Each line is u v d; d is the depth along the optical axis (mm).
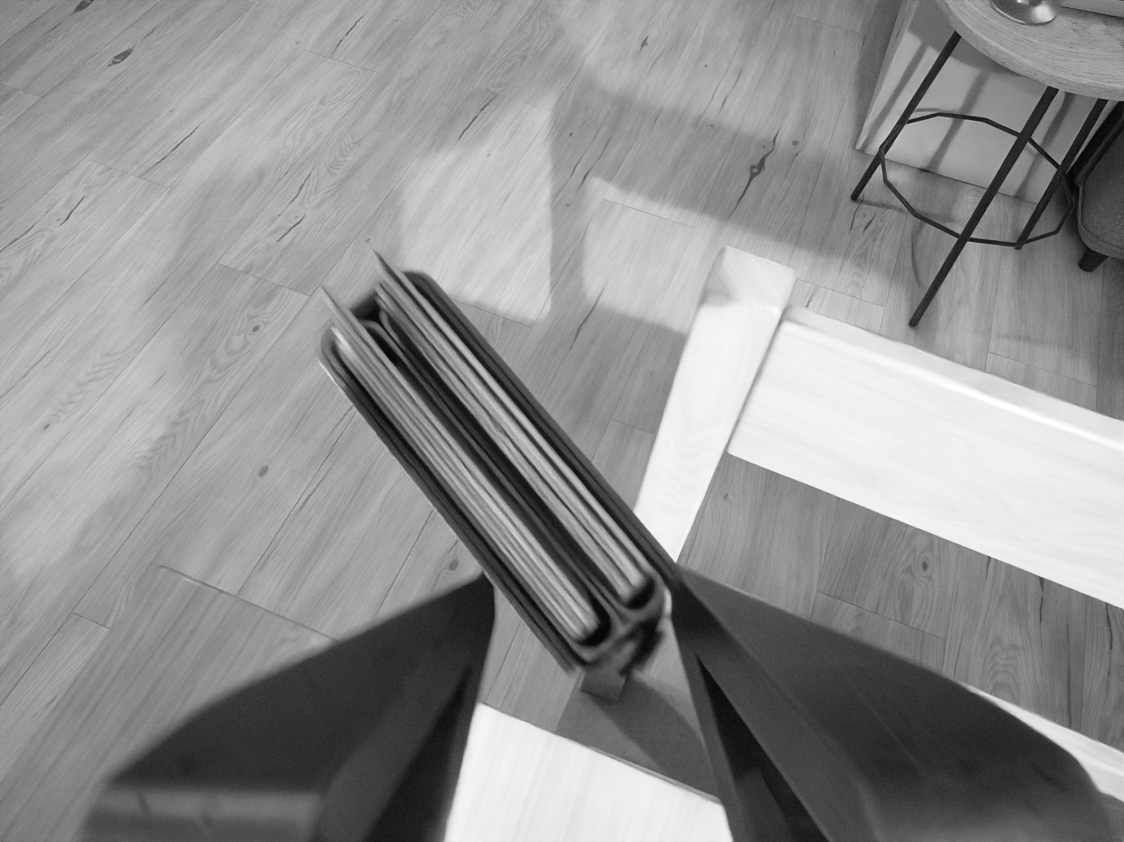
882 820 66
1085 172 1612
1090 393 1445
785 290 321
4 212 1520
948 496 355
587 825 352
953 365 319
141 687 371
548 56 1869
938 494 356
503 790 357
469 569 1203
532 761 364
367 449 1299
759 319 320
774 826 104
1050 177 1645
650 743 634
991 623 1207
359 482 1268
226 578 1174
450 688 112
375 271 1497
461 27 1908
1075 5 1136
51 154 1607
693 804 358
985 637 1195
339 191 1600
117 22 1841
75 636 1118
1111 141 1547
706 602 119
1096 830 65
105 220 1524
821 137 1774
